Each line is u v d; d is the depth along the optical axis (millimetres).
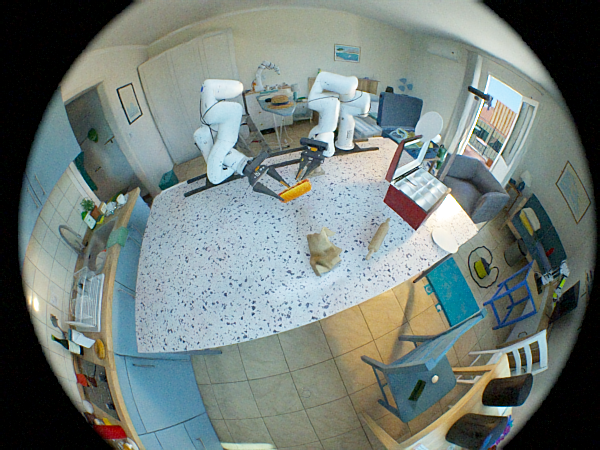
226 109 479
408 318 1220
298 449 628
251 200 832
